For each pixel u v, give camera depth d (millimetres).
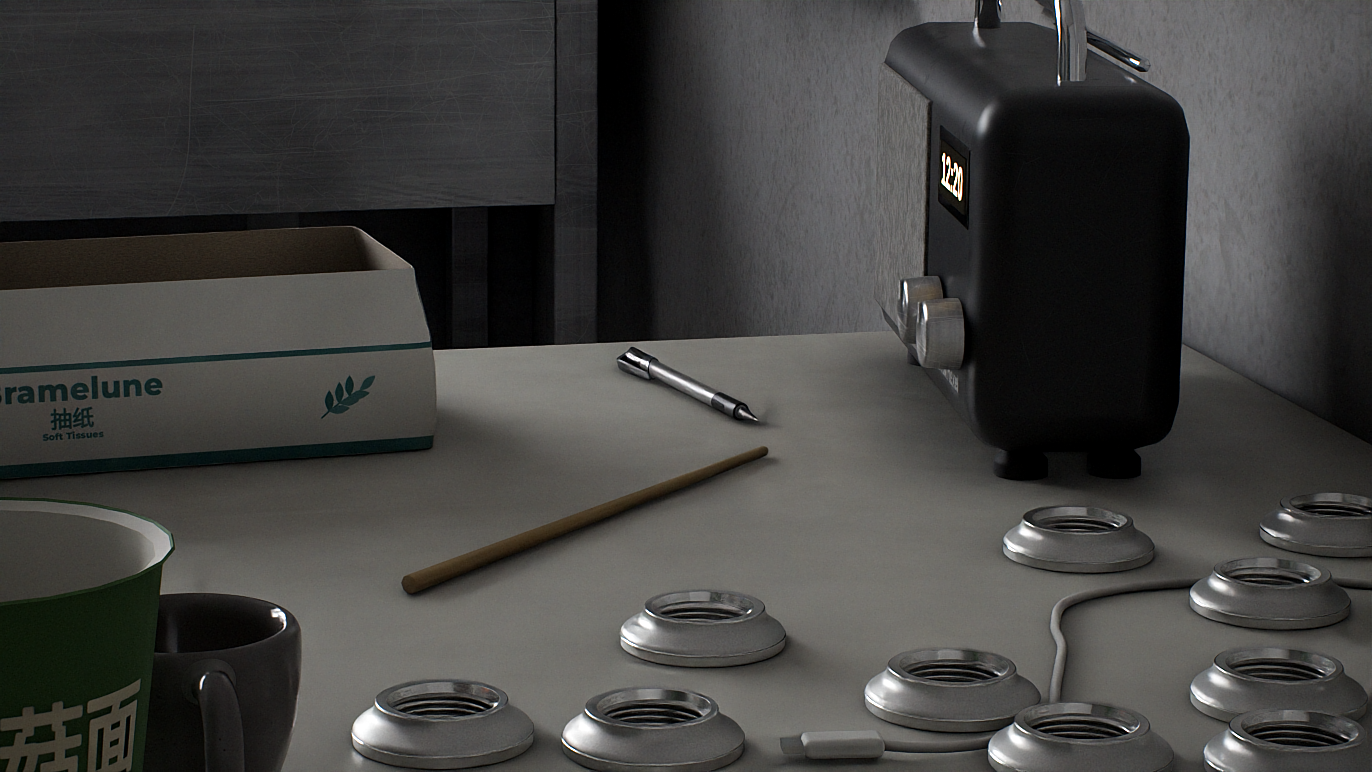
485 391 1473
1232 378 1511
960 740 1013
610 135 2850
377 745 988
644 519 1262
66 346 1309
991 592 1170
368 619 1132
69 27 2518
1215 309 1577
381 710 996
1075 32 1312
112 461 1323
